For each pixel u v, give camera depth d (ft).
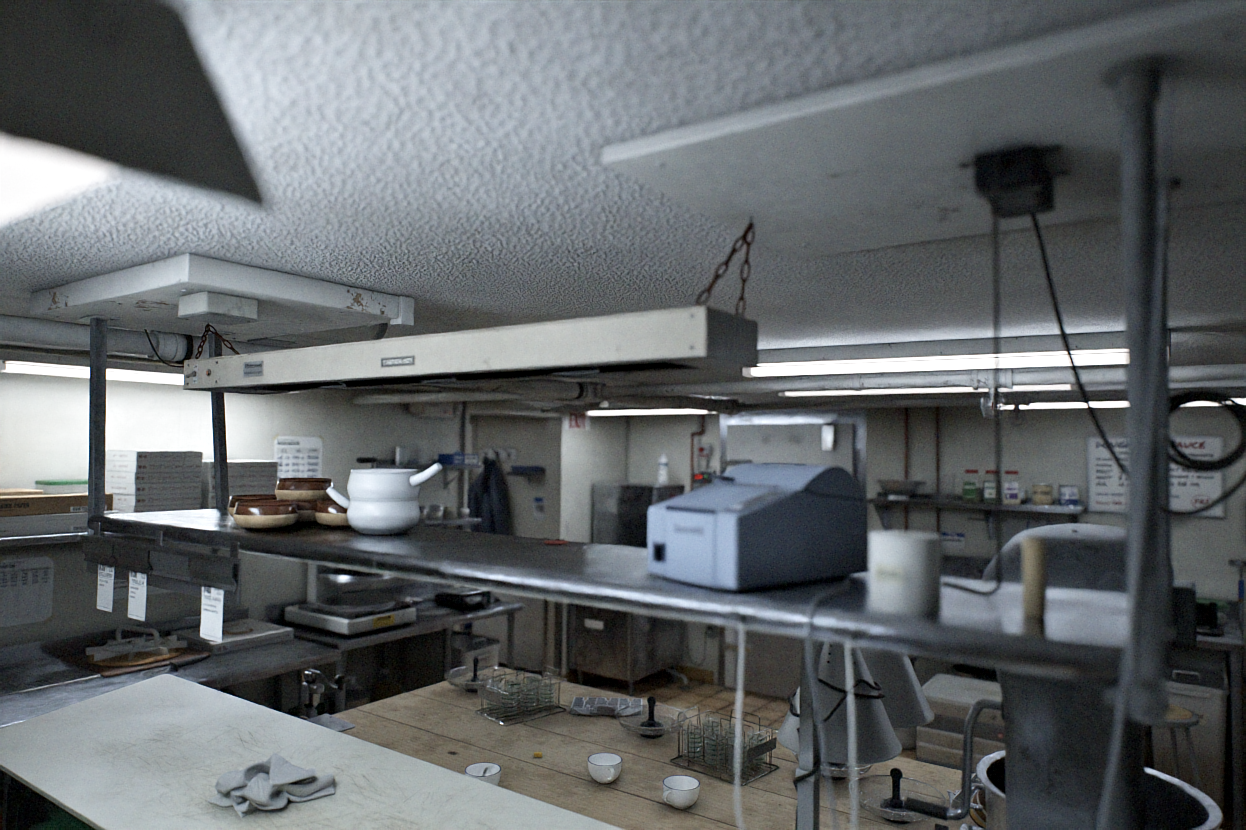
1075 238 4.166
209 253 4.740
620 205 3.707
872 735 4.702
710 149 2.837
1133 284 2.168
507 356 3.953
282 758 5.008
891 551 2.707
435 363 4.247
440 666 14.745
